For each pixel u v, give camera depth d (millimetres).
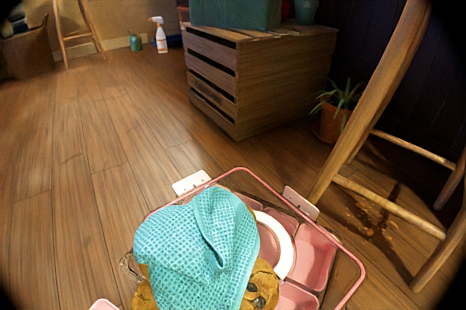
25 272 457
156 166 747
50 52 1574
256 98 780
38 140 875
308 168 734
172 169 735
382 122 859
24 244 514
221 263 290
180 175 713
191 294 290
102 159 777
